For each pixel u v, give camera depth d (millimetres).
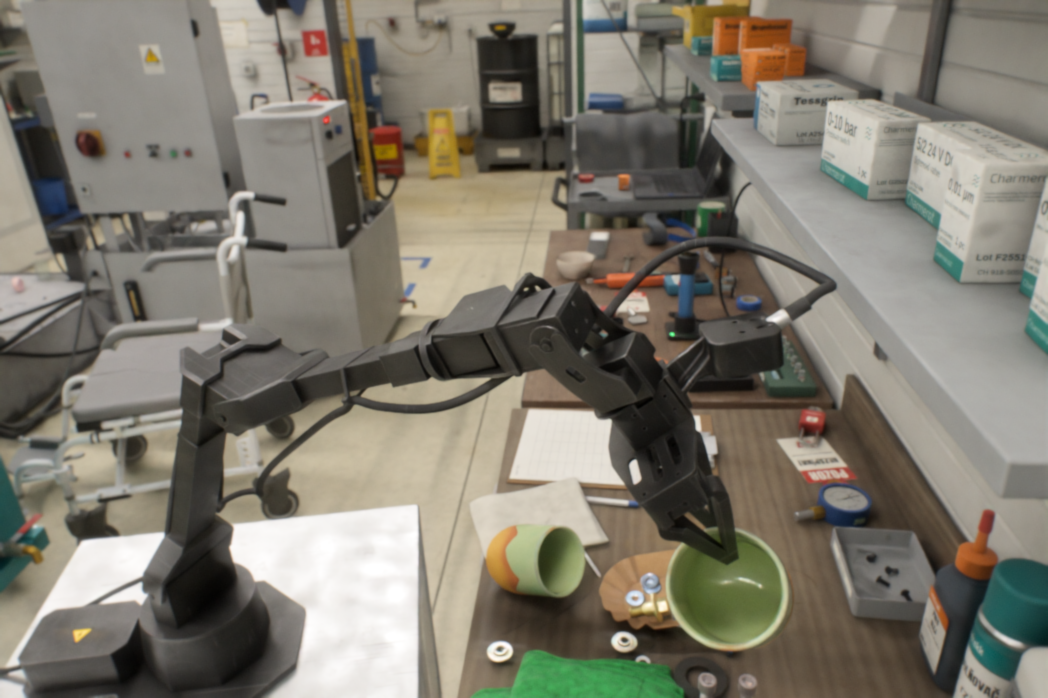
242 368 652
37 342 3376
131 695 830
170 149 3015
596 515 1088
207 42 2929
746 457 1202
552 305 491
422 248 5189
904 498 1049
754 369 489
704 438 1235
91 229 3227
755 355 486
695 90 3112
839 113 742
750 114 1280
